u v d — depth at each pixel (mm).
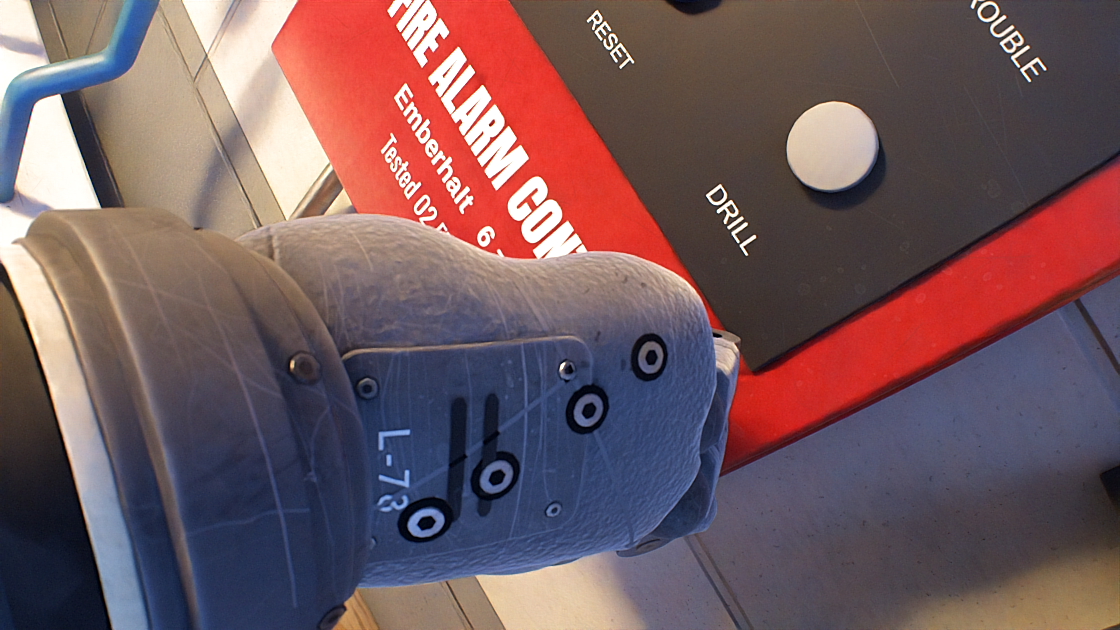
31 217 470
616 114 213
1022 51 146
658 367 107
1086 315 214
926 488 257
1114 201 143
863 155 170
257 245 83
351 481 70
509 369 92
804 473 286
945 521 254
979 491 245
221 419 54
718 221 200
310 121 305
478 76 245
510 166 243
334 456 65
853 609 282
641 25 203
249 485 54
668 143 205
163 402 51
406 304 85
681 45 197
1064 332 219
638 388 106
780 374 200
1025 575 238
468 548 97
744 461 216
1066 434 224
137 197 606
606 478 108
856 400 188
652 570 341
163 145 558
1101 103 139
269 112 460
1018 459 235
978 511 246
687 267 209
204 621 51
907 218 170
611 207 223
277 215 472
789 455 288
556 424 98
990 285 162
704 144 198
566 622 383
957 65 156
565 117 227
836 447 276
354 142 290
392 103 272
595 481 107
